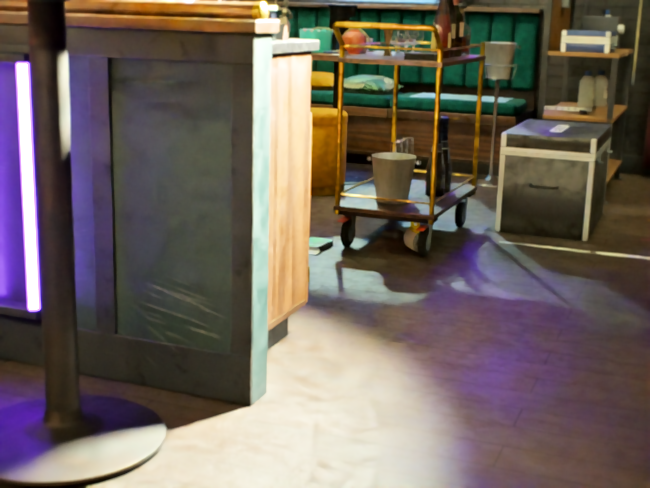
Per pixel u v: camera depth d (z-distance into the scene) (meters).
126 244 2.498
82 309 2.595
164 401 2.469
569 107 5.693
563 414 2.458
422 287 3.552
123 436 2.190
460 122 5.964
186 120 2.355
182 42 2.305
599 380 2.694
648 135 6.042
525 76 6.270
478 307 3.330
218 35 2.266
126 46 2.364
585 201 4.315
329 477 2.093
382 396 2.540
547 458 2.211
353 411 2.440
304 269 2.961
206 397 2.501
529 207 4.414
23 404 2.369
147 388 2.549
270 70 2.336
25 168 2.489
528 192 4.401
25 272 2.615
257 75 2.272
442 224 4.613
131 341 2.549
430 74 6.500
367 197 3.990
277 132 2.658
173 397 2.495
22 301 2.640
